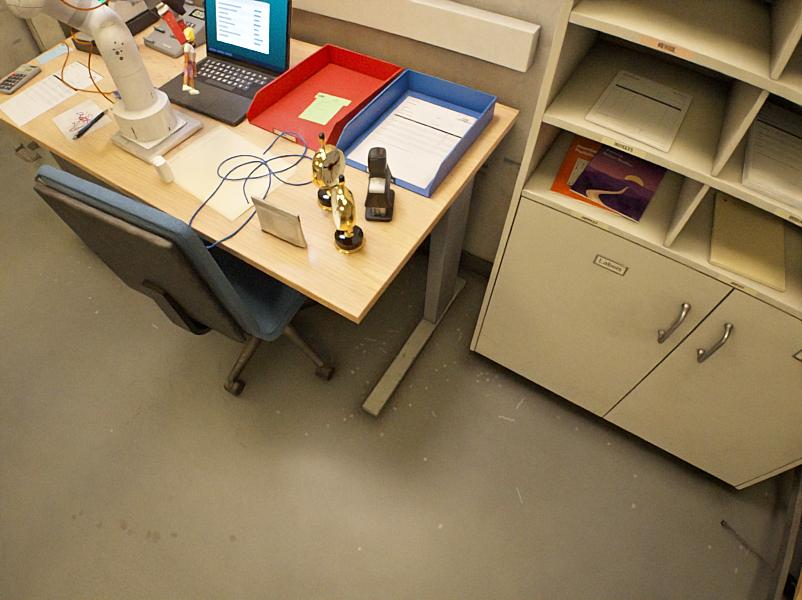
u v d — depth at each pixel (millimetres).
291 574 1229
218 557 1251
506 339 1366
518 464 1394
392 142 1104
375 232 947
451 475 1379
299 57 1350
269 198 1007
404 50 1262
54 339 1656
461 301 1734
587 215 887
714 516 1282
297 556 1255
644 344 1055
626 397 1243
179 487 1361
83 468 1386
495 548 1262
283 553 1260
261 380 1561
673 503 1311
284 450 1427
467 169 1053
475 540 1275
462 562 1243
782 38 544
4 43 2318
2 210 2065
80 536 1269
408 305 1726
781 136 741
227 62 1316
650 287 925
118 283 1801
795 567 1173
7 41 2328
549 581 1208
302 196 1010
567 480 1363
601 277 983
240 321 1042
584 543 1261
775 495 1302
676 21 629
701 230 865
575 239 947
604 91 824
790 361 842
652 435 1304
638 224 873
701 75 869
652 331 1010
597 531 1278
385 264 900
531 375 1437
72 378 1565
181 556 1250
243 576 1224
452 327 1670
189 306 1031
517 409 1493
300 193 1015
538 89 1133
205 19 1274
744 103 650
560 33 666
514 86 1163
